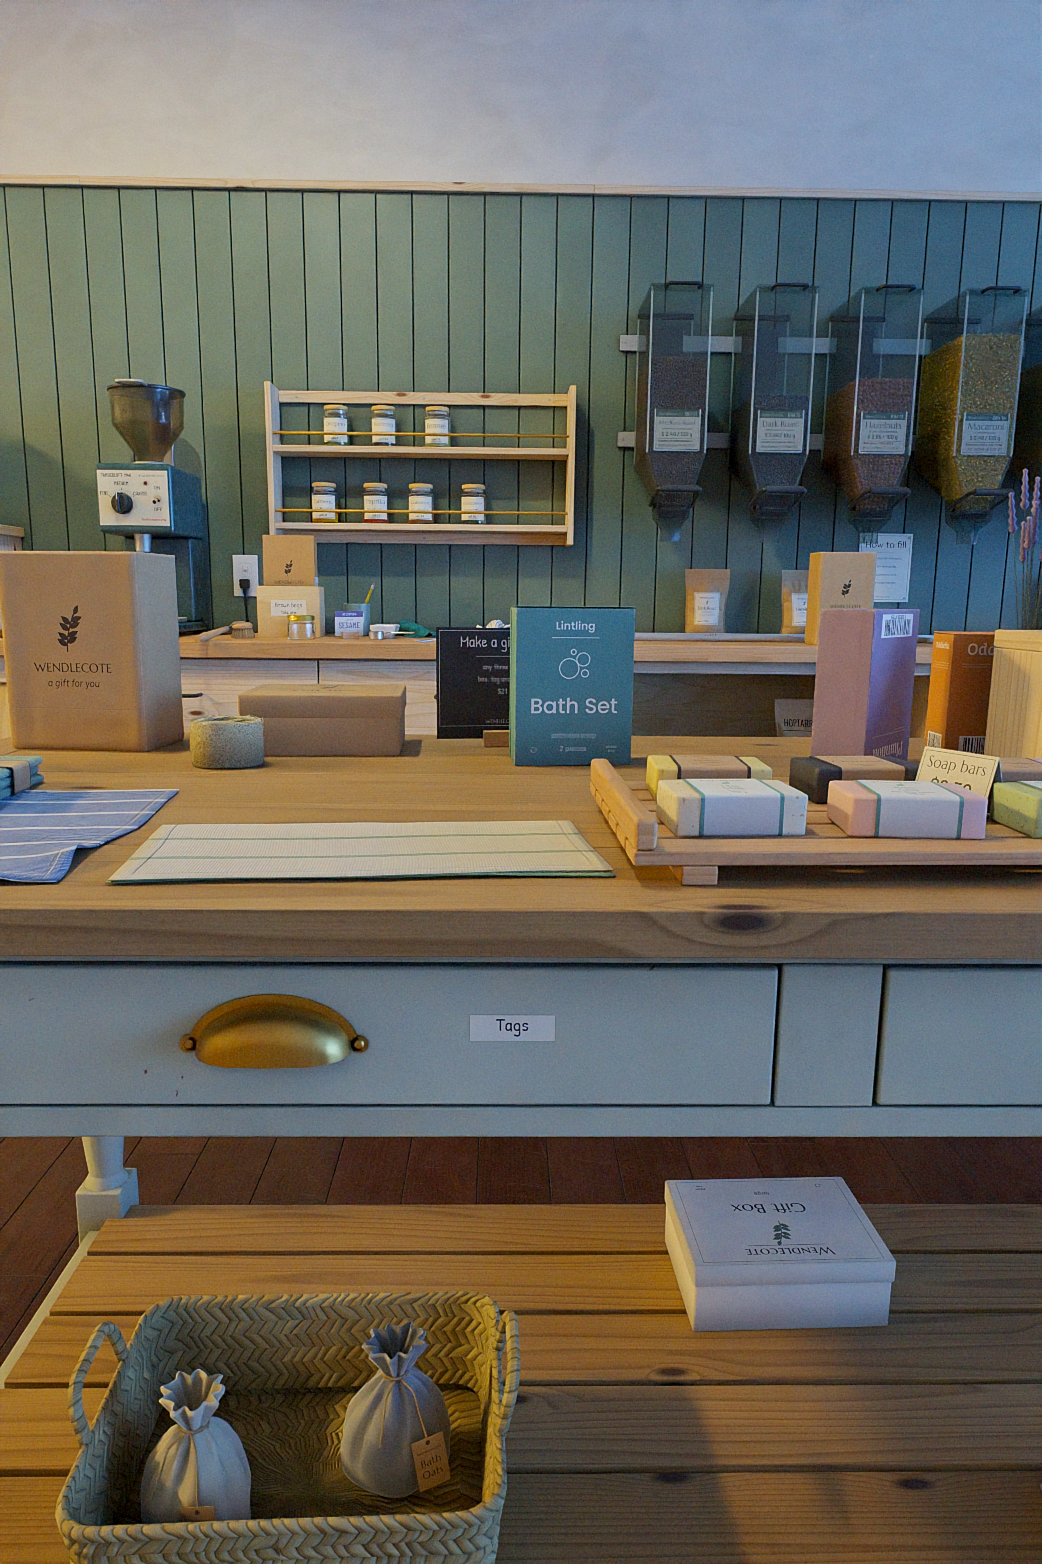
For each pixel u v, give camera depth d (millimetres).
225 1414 943
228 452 2729
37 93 2592
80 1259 1197
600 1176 1750
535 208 2628
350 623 2484
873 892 580
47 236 2623
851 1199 1170
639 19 2583
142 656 1051
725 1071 589
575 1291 1127
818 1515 854
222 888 575
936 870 628
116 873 590
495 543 2772
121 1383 856
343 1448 858
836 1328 1074
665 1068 588
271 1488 866
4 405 2697
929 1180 1748
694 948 546
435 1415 866
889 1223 1256
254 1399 961
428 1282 1139
